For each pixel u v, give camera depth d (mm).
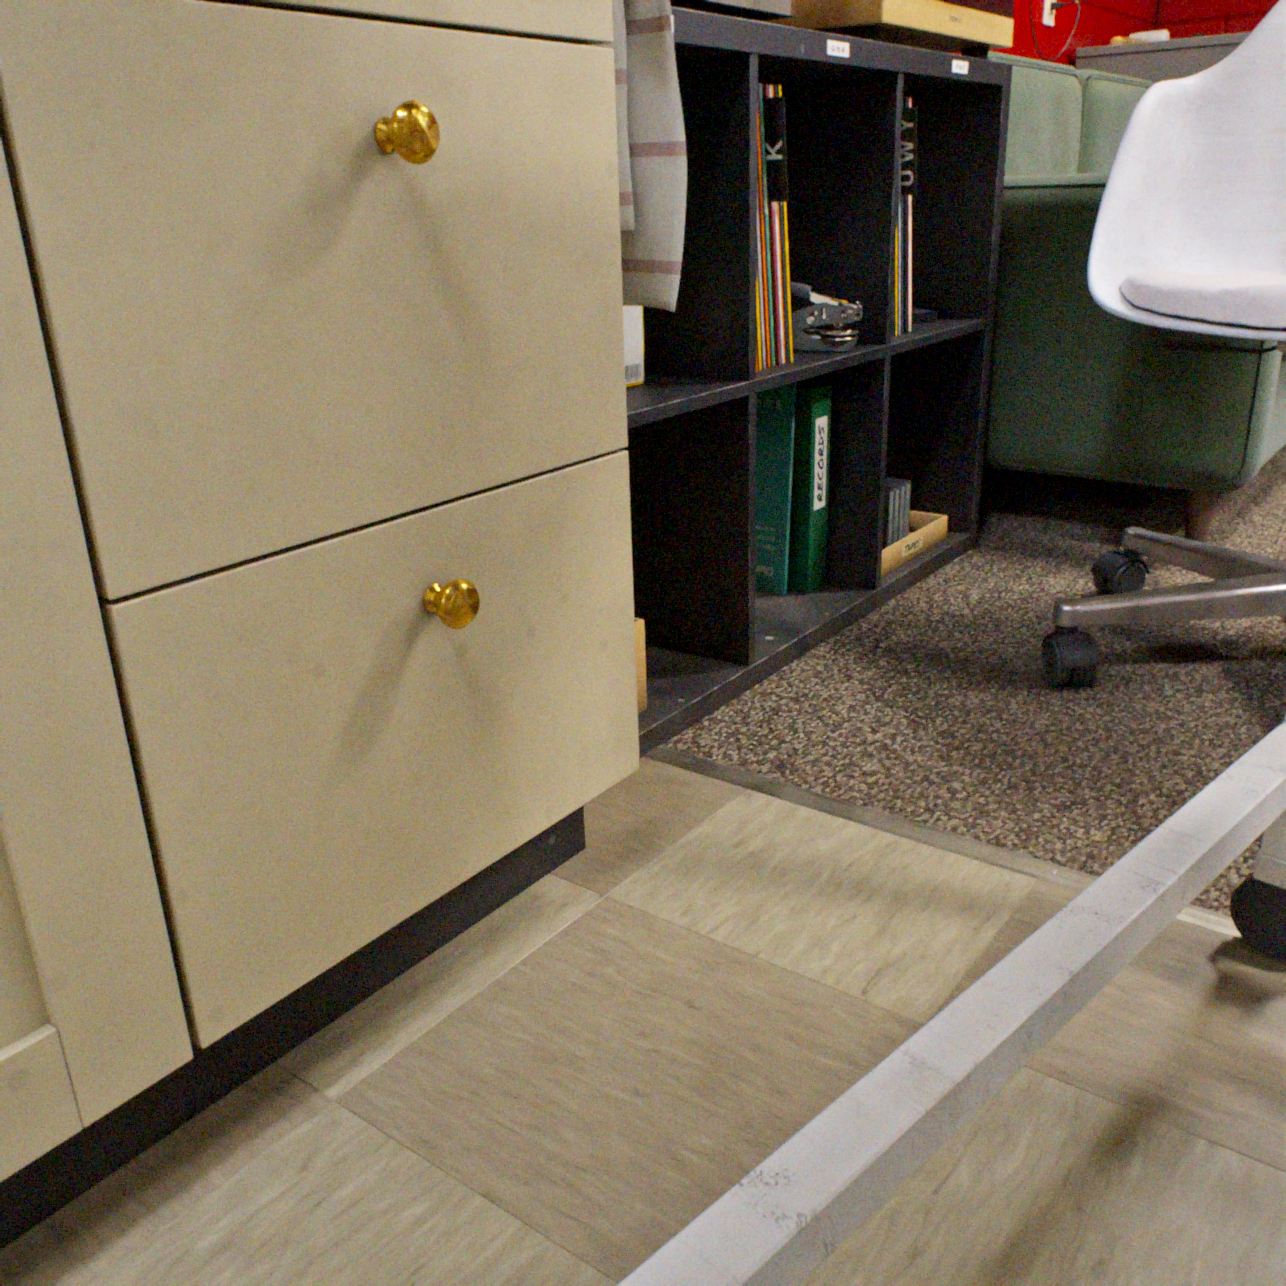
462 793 854
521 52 761
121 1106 753
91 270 565
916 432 1972
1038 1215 705
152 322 595
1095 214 1792
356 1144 775
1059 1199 716
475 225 758
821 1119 503
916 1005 889
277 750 711
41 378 556
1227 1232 690
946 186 1818
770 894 1034
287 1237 707
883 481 1659
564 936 985
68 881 617
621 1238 699
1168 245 1518
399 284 717
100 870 631
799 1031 865
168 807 657
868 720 1363
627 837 1133
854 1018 877
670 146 925
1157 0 3576
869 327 1592
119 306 580
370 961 910
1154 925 661
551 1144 770
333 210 669
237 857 702
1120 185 1437
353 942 794
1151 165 1468
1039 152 2183
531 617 878
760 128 1303
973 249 1822
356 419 711
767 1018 880
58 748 598
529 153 784
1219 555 1549
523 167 782
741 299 1300
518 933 991
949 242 1841
